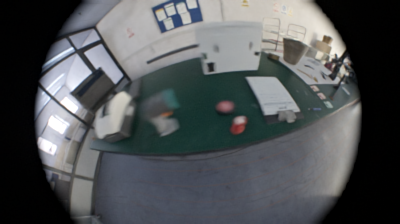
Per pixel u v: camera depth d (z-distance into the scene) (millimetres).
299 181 491
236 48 379
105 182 927
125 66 2215
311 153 582
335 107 165
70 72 1310
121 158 1196
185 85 518
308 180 434
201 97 425
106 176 1003
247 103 346
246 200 611
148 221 574
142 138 361
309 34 948
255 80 413
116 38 1389
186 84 522
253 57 408
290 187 507
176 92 497
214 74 525
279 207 430
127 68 2295
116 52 1729
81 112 1488
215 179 827
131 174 1001
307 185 408
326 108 197
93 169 984
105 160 1226
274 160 757
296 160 643
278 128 252
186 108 404
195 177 881
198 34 335
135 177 968
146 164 1071
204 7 1209
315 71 367
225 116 335
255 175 740
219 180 811
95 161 1104
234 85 427
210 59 451
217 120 333
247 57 412
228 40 349
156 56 2206
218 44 373
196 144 297
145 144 339
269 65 494
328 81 266
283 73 416
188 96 450
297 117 243
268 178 672
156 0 913
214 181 816
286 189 516
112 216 535
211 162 947
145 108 228
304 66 431
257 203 554
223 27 302
